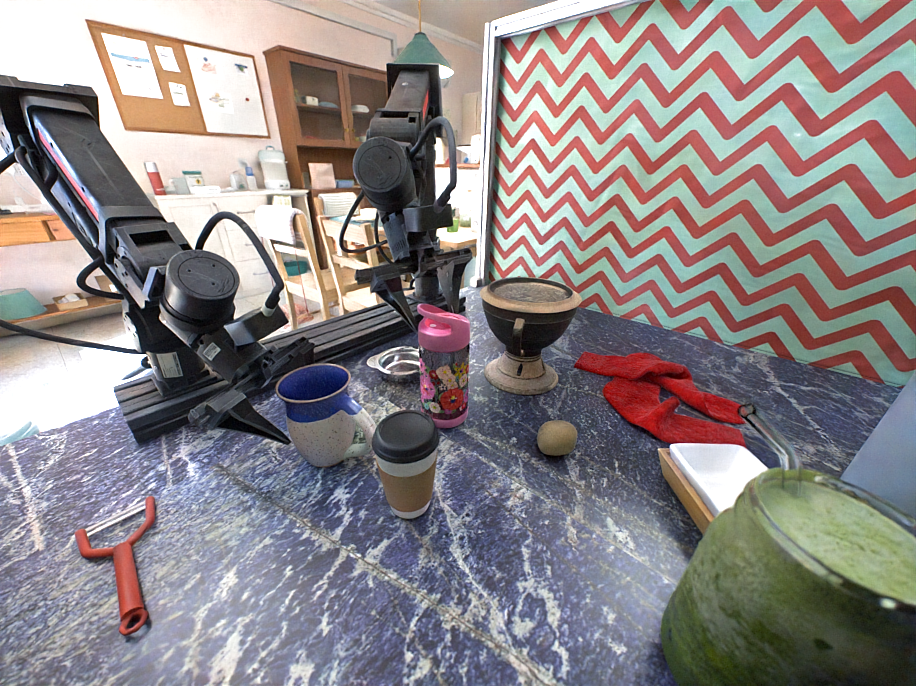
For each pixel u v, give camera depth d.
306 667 0.261
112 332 2.528
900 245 0.548
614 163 0.774
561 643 0.275
